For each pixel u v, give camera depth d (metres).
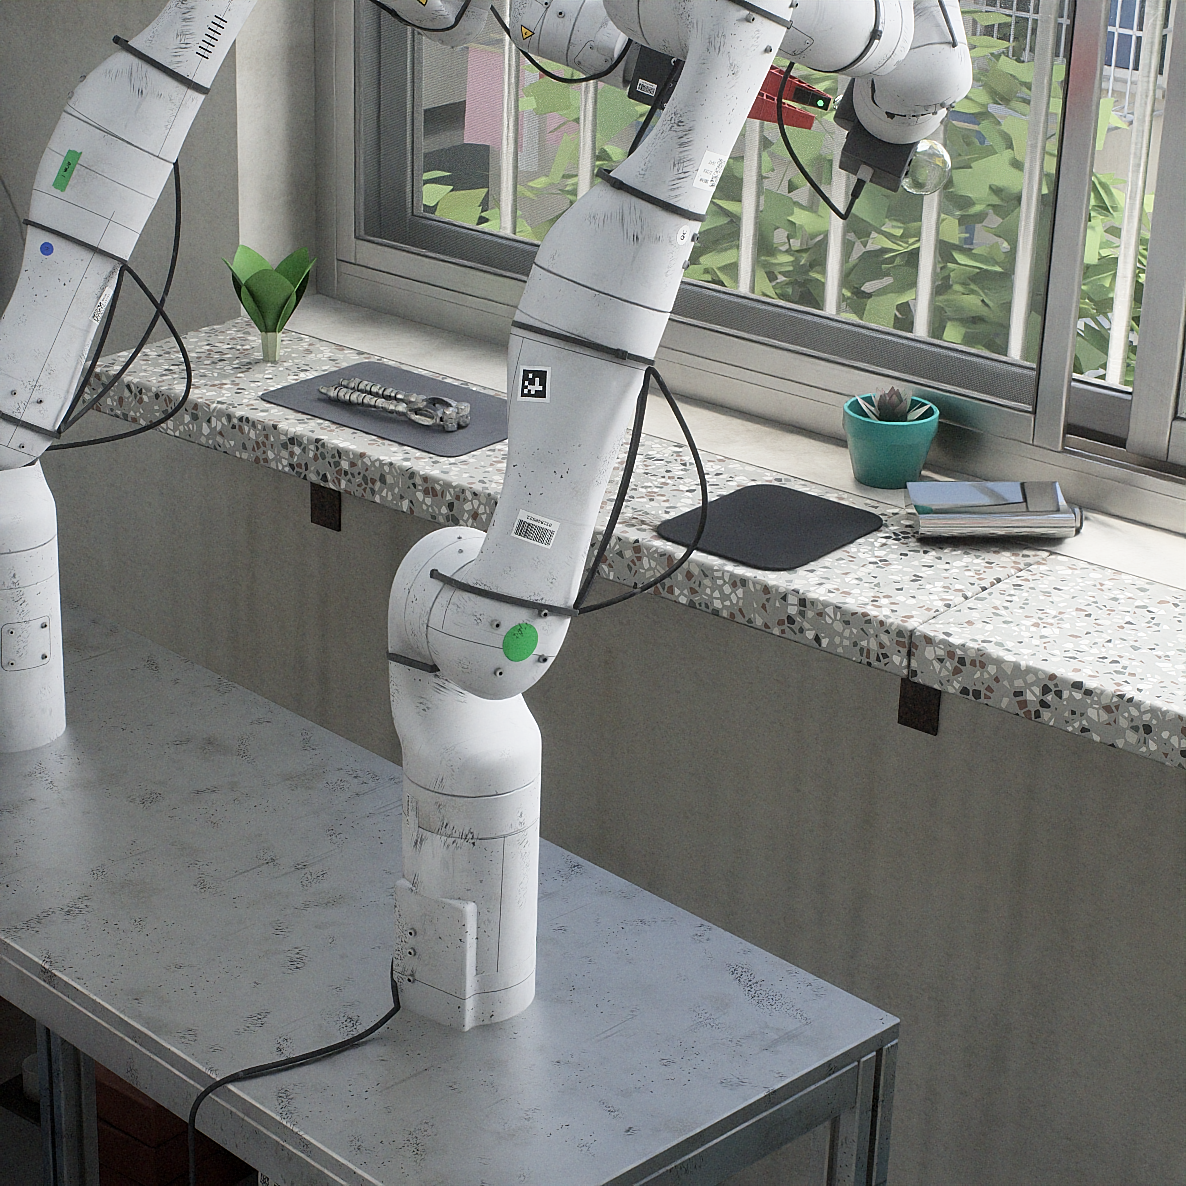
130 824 2.140
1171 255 2.350
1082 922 2.424
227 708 2.338
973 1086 2.554
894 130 2.138
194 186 2.866
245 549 2.976
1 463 2.144
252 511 2.951
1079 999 2.450
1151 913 2.376
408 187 2.920
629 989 1.937
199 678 2.392
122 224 2.129
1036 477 2.456
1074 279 2.371
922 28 1.973
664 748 2.676
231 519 2.976
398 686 1.838
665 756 2.678
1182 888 2.349
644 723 2.683
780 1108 1.843
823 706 2.538
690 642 2.617
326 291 2.946
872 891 2.563
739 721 2.606
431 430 2.562
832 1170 1.952
